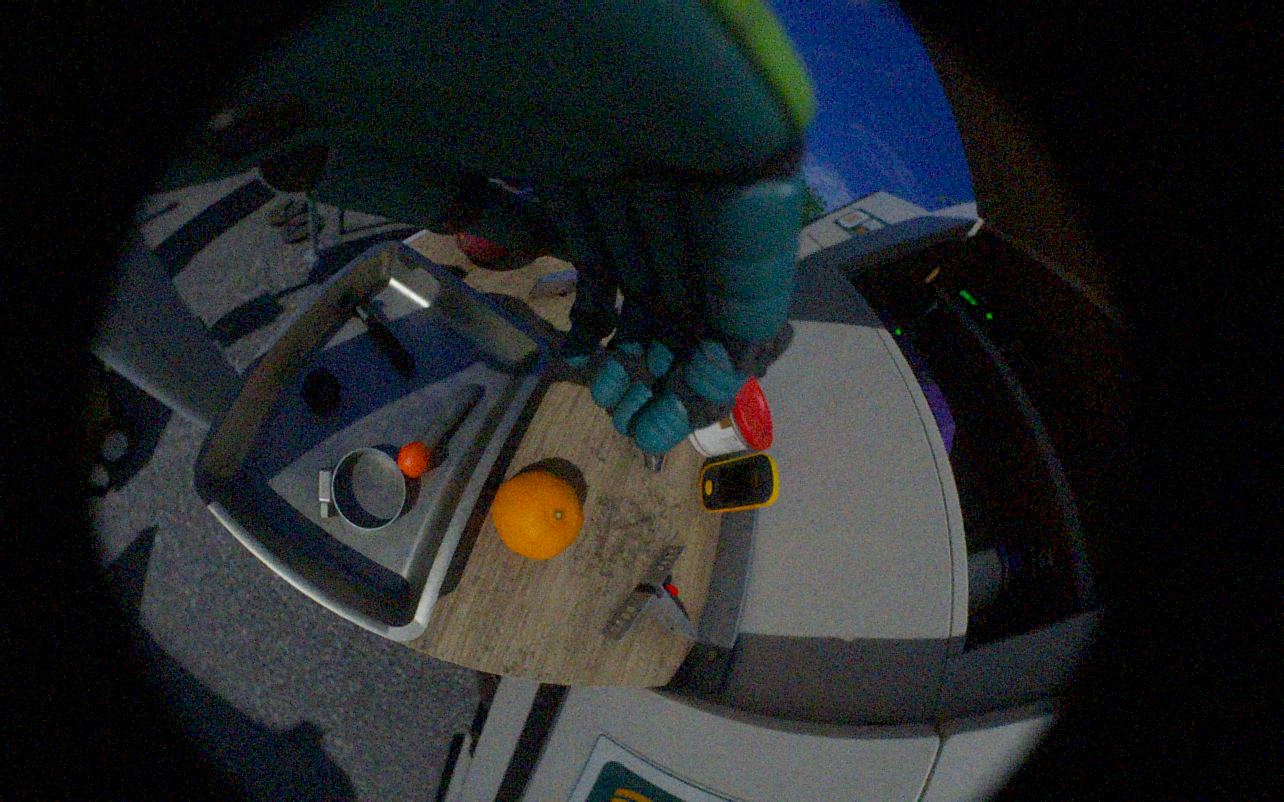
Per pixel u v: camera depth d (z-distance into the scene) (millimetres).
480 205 50
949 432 199
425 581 115
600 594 216
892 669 92
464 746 357
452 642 133
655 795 105
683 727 165
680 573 281
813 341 397
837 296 387
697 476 344
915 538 149
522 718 295
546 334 255
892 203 457
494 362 211
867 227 569
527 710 304
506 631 160
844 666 134
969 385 276
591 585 214
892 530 176
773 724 119
